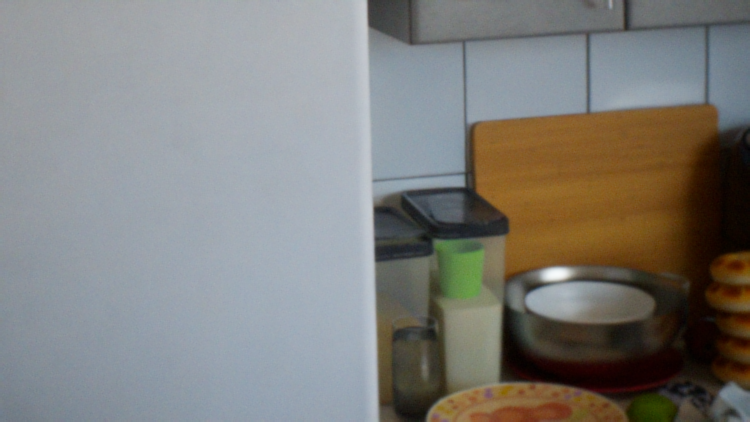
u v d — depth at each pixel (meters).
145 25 1.617
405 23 1.968
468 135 2.301
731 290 2.084
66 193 1.625
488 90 2.297
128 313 1.657
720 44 2.364
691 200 2.363
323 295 1.699
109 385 1.664
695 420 1.912
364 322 1.714
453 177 2.305
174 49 1.627
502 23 1.956
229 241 1.669
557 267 2.317
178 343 1.673
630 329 2.049
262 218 1.673
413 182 2.294
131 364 1.666
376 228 2.165
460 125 2.297
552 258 2.323
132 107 1.626
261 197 1.669
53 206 1.624
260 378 1.698
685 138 2.353
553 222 2.319
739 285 2.078
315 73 1.662
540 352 2.105
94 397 1.663
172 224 1.653
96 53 1.610
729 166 2.285
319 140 1.673
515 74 2.302
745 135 2.316
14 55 1.593
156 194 1.645
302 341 1.702
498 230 2.078
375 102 2.265
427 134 2.288
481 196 2.224
